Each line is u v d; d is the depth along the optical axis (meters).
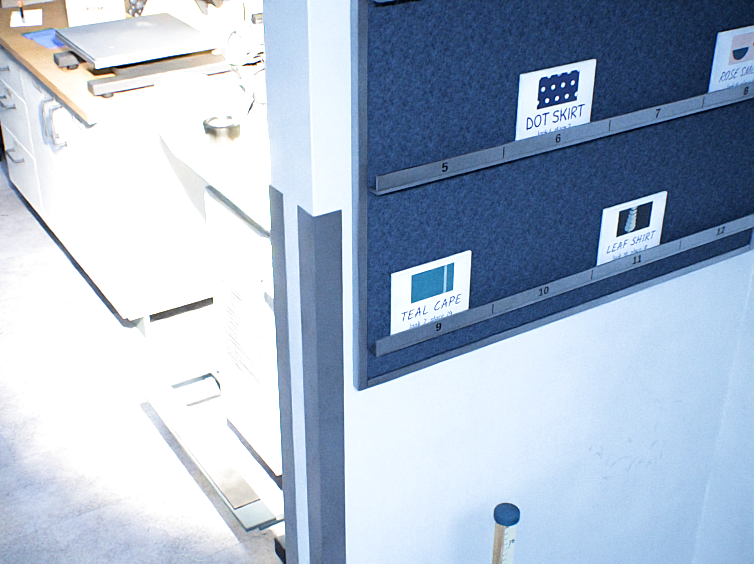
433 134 1.340
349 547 1.615
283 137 1.328
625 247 1.630
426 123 1.327
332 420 1.477
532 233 1.515
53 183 3.649
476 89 1.347
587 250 1.596
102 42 3.127
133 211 3.167
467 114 1.356
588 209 1.558
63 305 3.602
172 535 2.608
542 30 1.364
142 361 3.295
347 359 1.446
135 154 3.092
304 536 1.636
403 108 1.297
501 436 1.700
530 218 1.500
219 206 2.512
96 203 3.233
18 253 3.943
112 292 3.344
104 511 2.686
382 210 1.348
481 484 1.725
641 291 1.736
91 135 3.086
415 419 1.572
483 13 1.301
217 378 2.996
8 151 4.041
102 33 3.212
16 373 3.239
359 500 1.582
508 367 1.636
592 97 1.464
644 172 1.591
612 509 1.972
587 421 1.809
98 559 2.535
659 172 1.609
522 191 1.469
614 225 1.594
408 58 1.270
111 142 3.035
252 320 2.630
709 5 1.513
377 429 1.537
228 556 2.543
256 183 2.269
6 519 2.660
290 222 1.377
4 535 2.608
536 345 1.650
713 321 1.888
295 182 1.332
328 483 1.527
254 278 2.440
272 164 1.378
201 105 2.707
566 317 1.660
